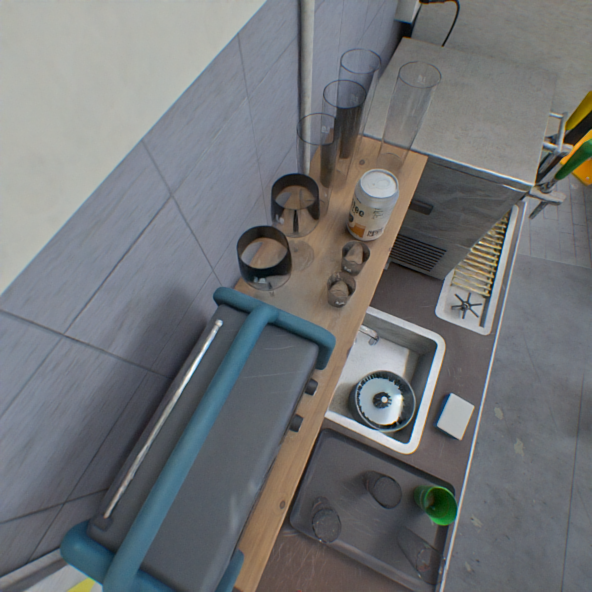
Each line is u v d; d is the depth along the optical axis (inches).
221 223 16.03
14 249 7.30
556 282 82.89
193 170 12.26
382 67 37.85
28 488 10.72
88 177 8.30
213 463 11.24
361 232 20.54
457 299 43.20
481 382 37.74
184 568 10.08
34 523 11.71
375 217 18.89
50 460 11.19
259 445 11.47
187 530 10.47
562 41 32.23
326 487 33.40
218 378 10.31
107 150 8.51
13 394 8.77
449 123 28.71
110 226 9.60
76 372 10.68
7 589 10.58
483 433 68.69
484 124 28.64
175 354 17.00
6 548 10.86
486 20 33.24
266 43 13.45
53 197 7.66
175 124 10.43
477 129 28.40
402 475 33.81
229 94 12.48
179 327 16.22
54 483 11.88
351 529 31.95
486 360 38.77
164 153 10.49
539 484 64.90
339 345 18.92
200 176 12.83
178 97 10.09
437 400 36.95
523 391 72.11
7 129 6.28
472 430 35.68
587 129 37.82
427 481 33.59
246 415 11.87
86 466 13.38
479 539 61.31
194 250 14.64
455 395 35.71
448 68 31.81
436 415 36.31
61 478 12.15
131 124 8.88
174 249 13.14
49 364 9.51
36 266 7.94
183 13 9.03
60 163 7.50
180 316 15.87
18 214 7.08
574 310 79.81
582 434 68.57
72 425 11.55
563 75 34.48
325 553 31.32
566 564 59.77
